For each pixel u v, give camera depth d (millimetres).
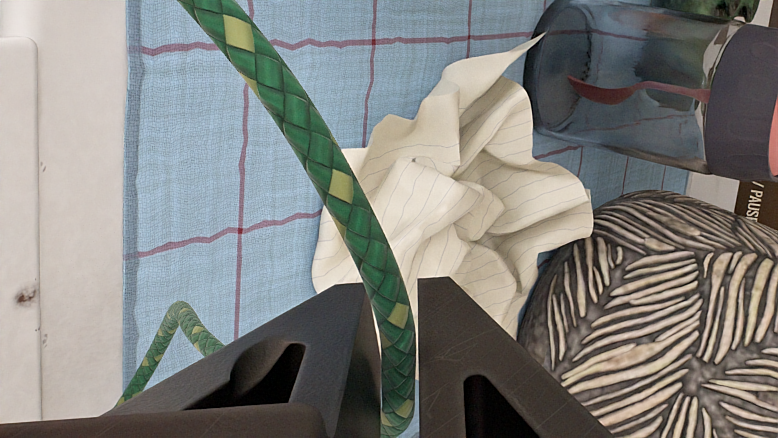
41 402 278
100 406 298
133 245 292
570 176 420
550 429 108
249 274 338
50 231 269
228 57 98
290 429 78
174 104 292
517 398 111
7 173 252
